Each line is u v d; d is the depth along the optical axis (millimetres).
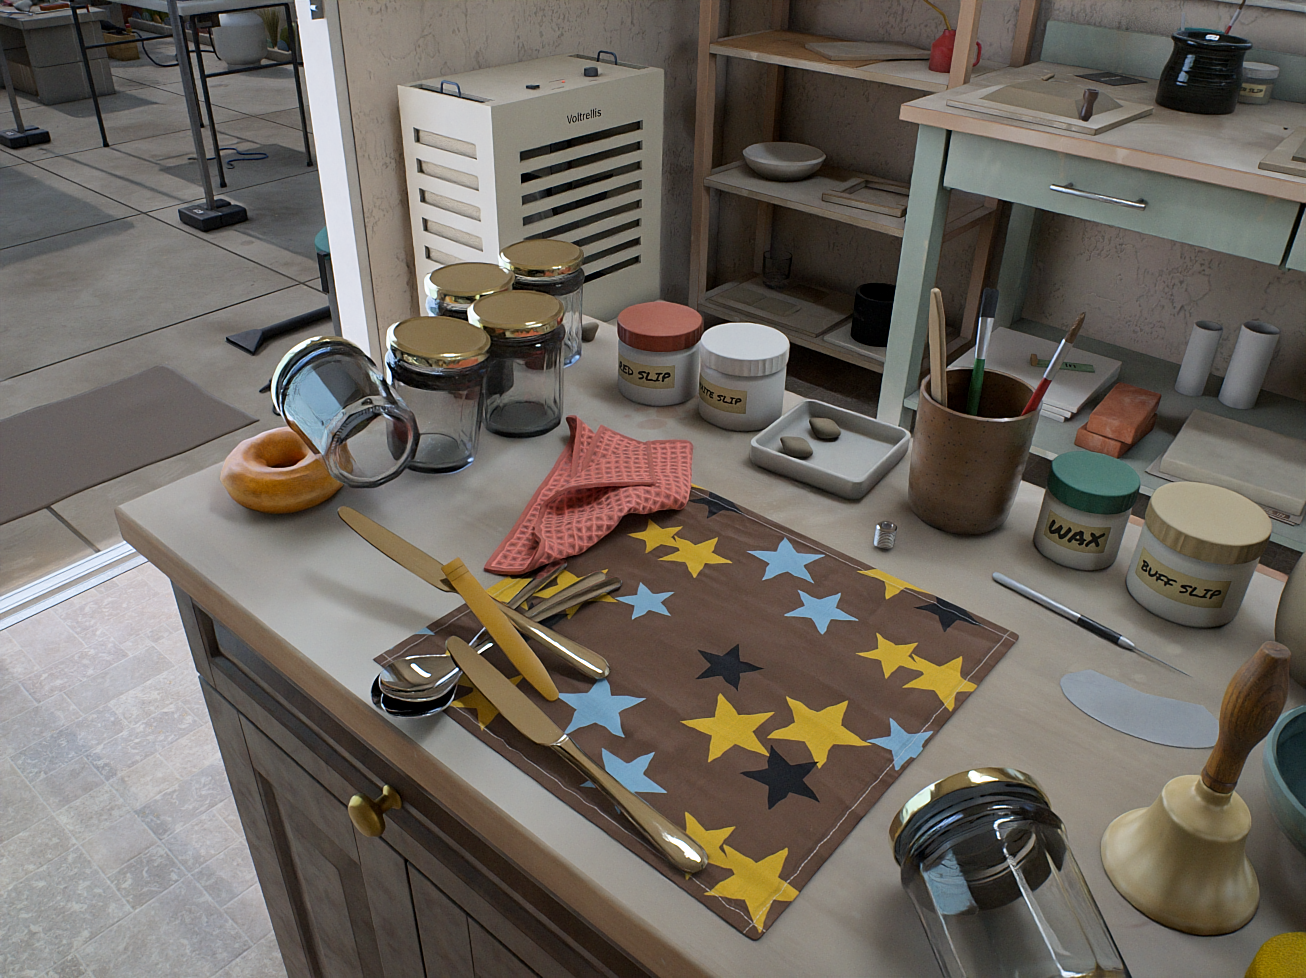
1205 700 682
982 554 817
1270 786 558
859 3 2709
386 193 2314
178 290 3446
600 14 2601
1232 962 521
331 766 829
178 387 2857
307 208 4182
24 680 1883
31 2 5614
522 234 2205
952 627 740
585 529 805
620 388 1030
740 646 720
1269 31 2139
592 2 2567
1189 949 528
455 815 703
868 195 2705
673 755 635
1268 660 483
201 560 794
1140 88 2197
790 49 2565
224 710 959
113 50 6756
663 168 3005
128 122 5353
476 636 706
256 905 1502
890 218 2549
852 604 761
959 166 2012
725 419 970
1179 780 552
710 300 2996
